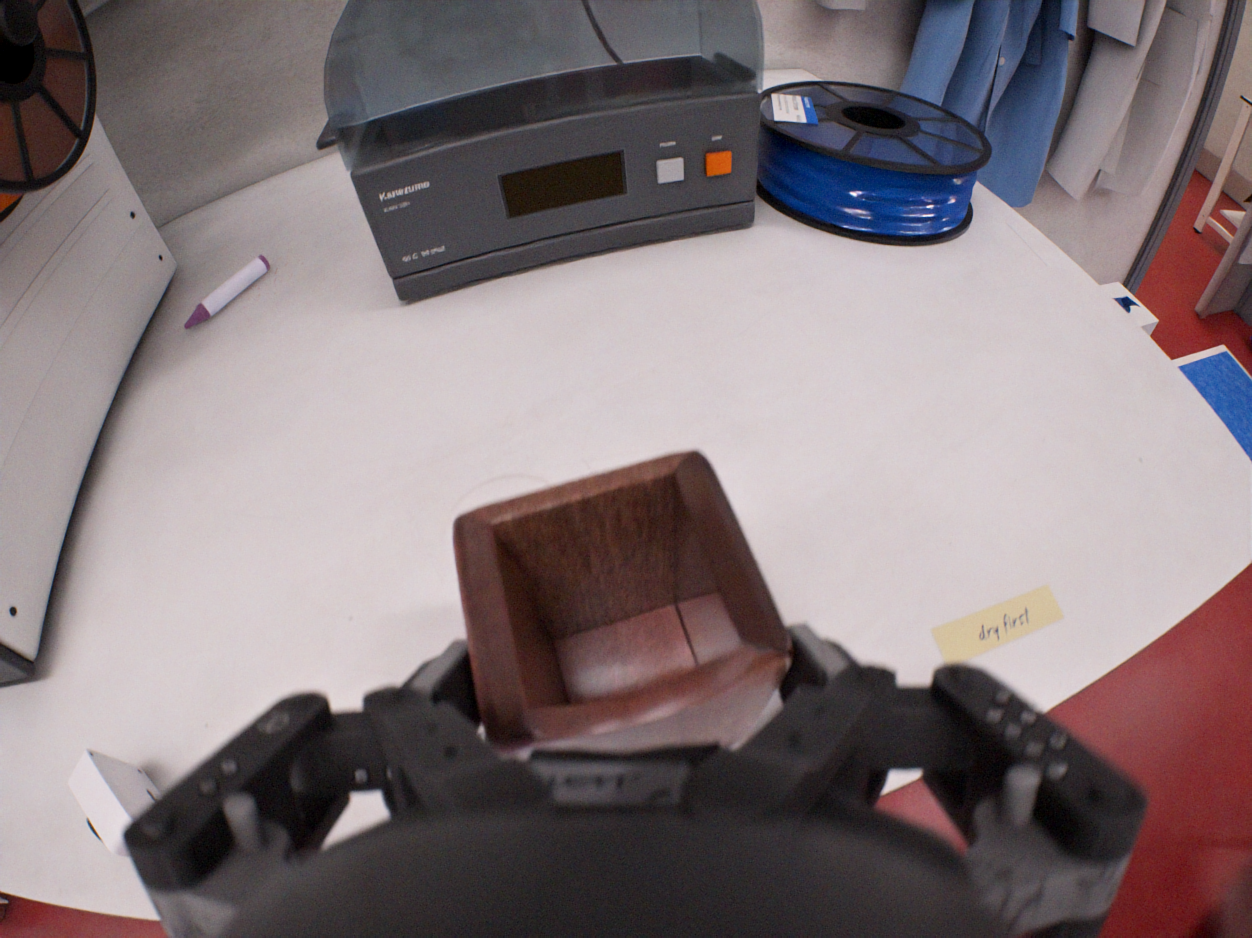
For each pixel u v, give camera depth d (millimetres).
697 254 389
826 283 362
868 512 261
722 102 319
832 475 275
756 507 268
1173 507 242
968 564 240
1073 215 983
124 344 369
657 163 342
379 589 257
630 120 317
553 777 78
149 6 368
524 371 332
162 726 218
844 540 254
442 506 282
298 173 589
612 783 76
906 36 640
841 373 313
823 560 249
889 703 98
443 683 119
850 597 238
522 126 305
